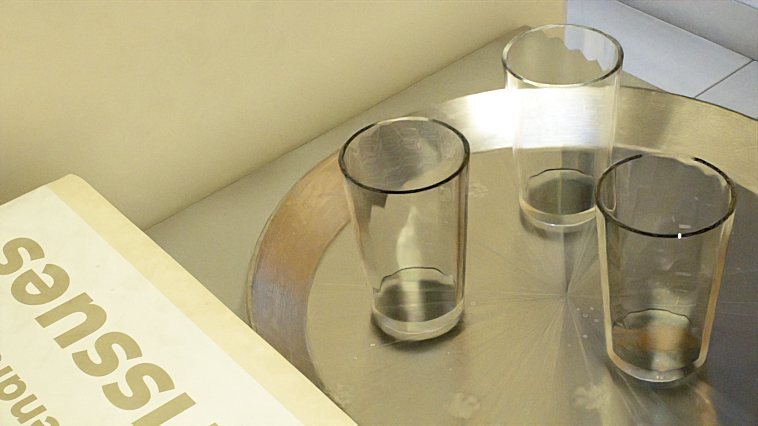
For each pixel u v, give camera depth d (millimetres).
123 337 540
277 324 624
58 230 600
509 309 638
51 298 563
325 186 701
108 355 533
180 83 692
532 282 652
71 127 659
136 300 558
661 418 576
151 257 579
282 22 720
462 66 813
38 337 545
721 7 2144
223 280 674
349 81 773
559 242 674
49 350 538
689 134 720
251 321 612
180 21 675
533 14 857
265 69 727
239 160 743
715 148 711
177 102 696
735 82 2098
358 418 591
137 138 689
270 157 758
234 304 659
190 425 499
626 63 2167
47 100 643
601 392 591
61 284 570
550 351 614
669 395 586
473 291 651
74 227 600
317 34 741
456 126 739
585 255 665
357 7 752
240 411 502
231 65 710
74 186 625
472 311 639
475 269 663
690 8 2197
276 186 733
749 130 703
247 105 729
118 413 507
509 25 846
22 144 645
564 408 586
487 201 705
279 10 715
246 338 534
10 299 565
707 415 576
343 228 697
